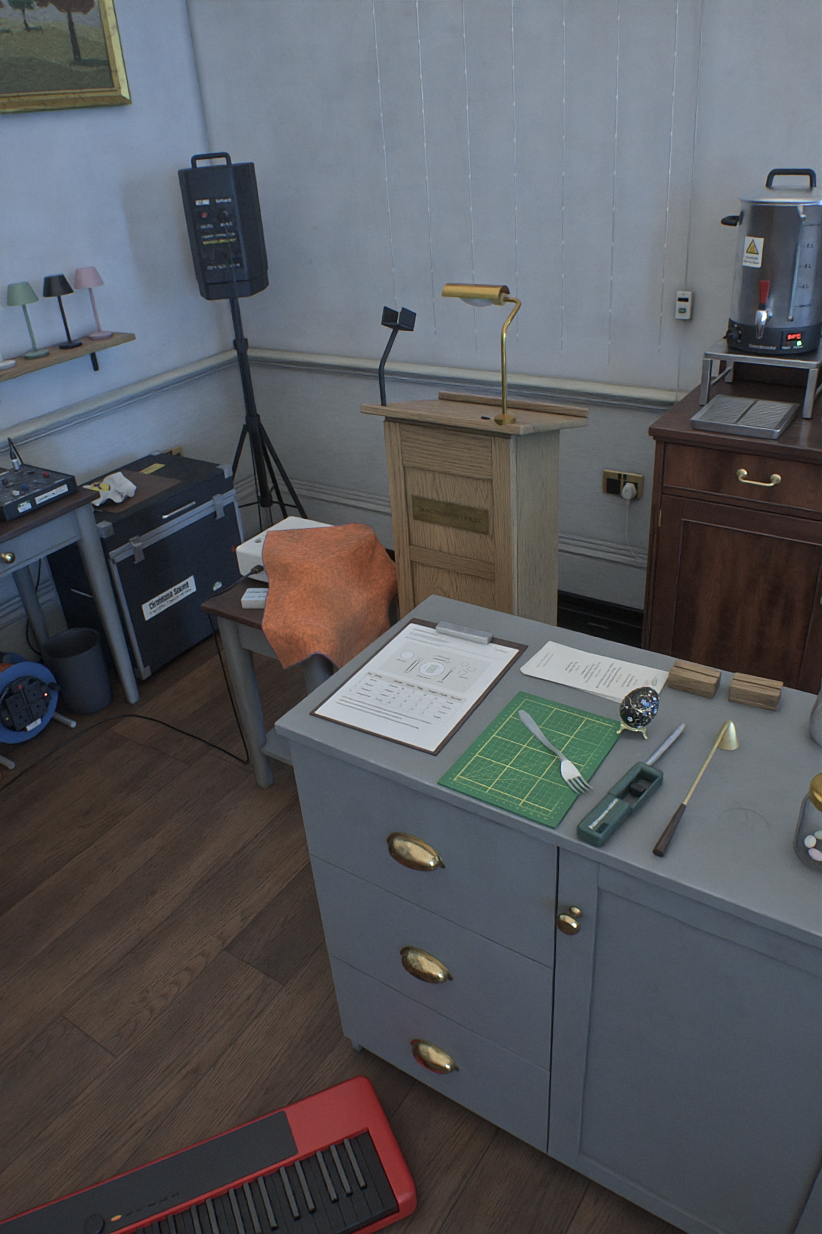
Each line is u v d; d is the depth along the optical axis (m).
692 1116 1.219
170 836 2.356
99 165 2.949
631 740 1.219
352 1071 1.730
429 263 3.015
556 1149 1.465
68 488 2.540
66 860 2.300
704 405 2.349
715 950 1.039
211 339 3.573
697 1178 1.285
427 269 3.031
